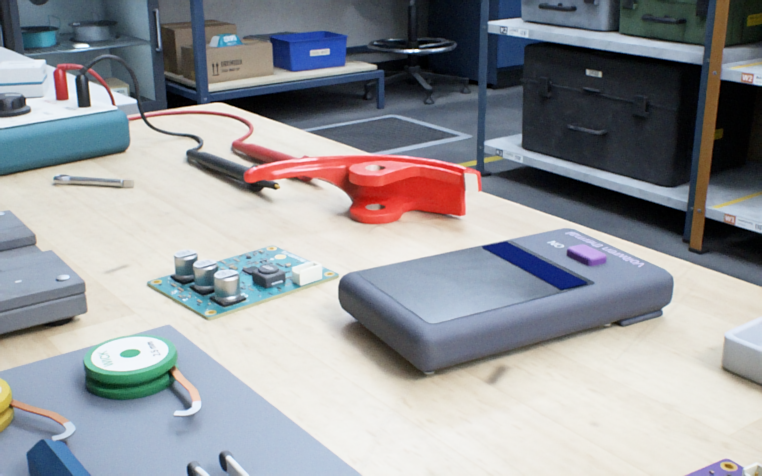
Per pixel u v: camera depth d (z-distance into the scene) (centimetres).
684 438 34.6
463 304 40.2
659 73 274.6
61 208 60.8
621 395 37.6
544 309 40.4
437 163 58.3
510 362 40.4
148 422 35.4
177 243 54.5
